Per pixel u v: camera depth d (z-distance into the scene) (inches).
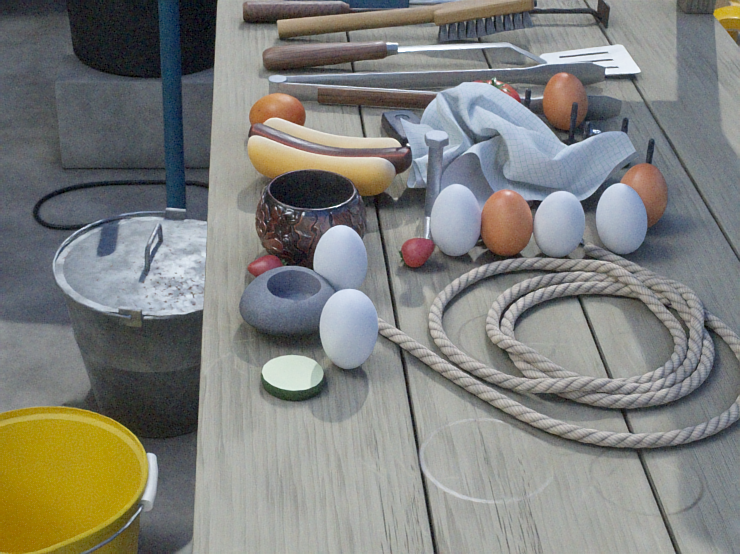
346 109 54.76
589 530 34.04
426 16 60.39
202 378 38.94
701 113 55.65
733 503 35.10
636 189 46.07
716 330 41.56
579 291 43.17
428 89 56.73
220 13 63.28
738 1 82.33
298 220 42.67
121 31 111.85
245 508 34.28
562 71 57.13
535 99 54.37
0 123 124.29
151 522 79.78
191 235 86.76
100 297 80.68
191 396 84.79
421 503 34.68
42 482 73.94
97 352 82.70
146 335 80.56
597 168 49.15
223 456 35.99
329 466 35.79
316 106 54.90
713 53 61.23
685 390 38.67
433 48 58.12
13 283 101.29
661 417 38.11
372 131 53.11
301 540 33.36
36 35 142.36
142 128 115.60
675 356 39.93
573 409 38.28
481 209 47.93
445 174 47.49
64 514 74.88
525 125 51.88
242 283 43.32
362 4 63.74
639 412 38.27
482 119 47.99
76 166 116.91
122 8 110.69
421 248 43.87
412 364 39.86
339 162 47.25
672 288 42.46
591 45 61.52
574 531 33.99
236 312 41.88
